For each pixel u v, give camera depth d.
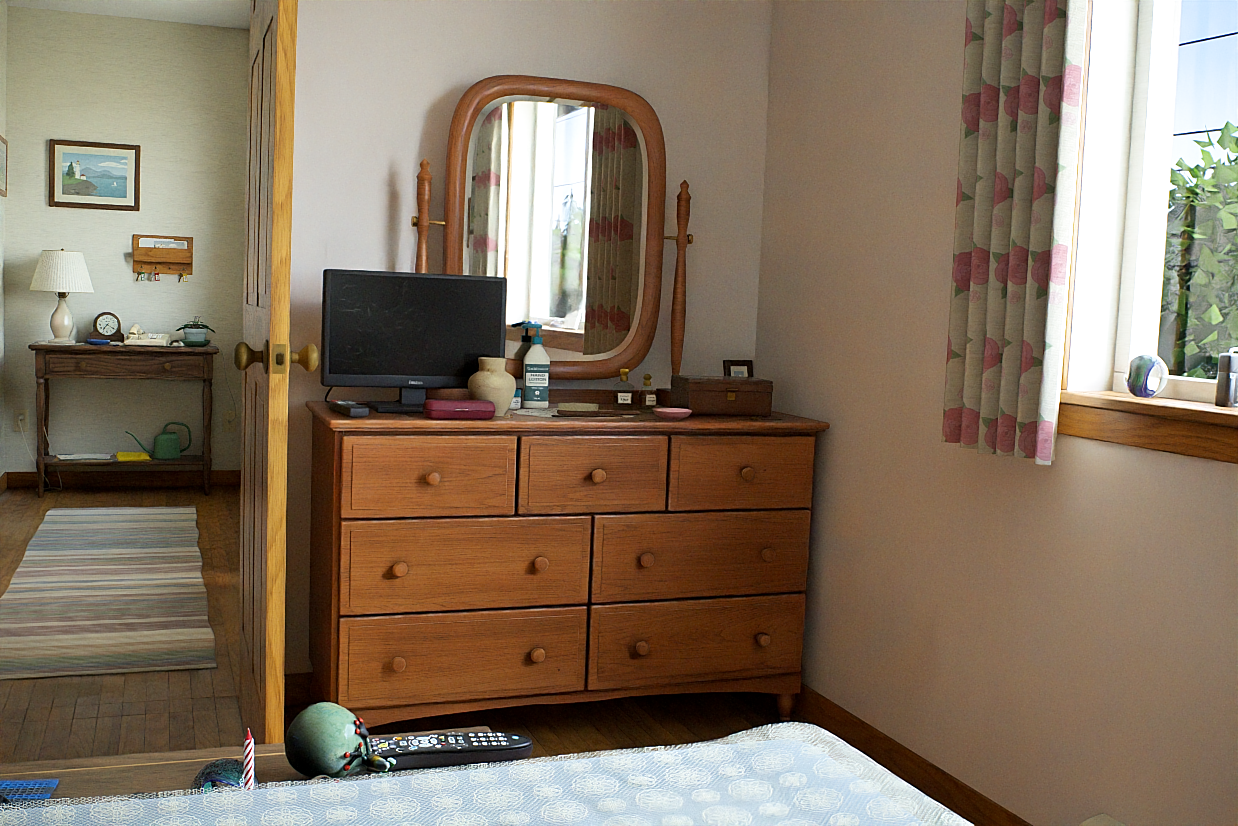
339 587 2.640
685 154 3.328
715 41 3.326
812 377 3.161
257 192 2.528
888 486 2.826
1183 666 1.990
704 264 3.383
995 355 2.313
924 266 2.697
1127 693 2.109
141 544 4.863
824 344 3.105
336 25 2.956
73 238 6.032
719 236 3.391
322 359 2.770
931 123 2.672
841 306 3.028
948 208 2.614
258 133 2.528
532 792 1.059
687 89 3.311
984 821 2.457
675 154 3.318
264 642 2.268
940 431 2.637
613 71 3.228
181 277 6.241
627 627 2.895
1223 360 1.977
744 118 3.382
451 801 1.019
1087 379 2.278
